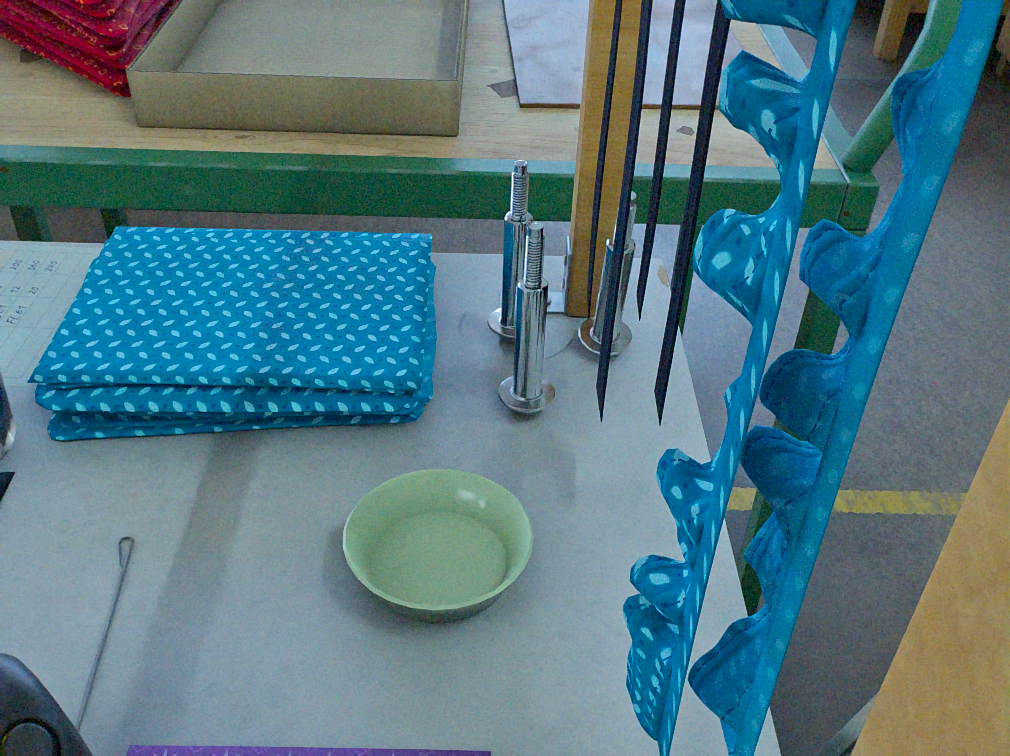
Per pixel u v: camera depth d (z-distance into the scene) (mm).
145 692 411
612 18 515
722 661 300
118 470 511
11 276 647
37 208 1350
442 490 488
